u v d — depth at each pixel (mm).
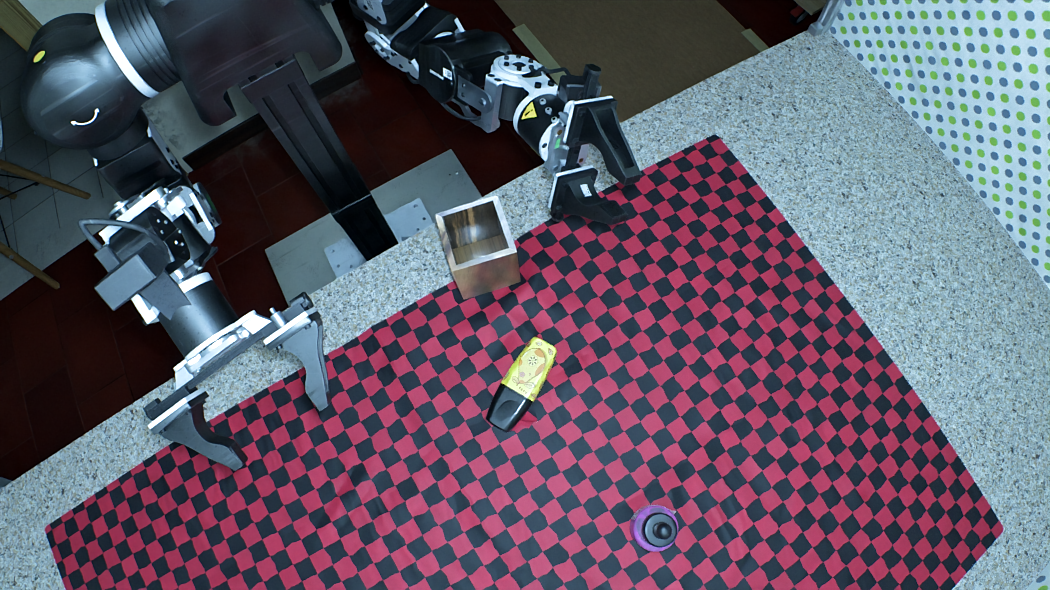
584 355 703
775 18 1961
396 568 618
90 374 1523
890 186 784
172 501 641
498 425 654
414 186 1180
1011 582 586
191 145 1675
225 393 690
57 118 399
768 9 1978
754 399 680
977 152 744
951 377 684
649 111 828
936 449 651
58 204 1734
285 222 1685
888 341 703
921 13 706
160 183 499
